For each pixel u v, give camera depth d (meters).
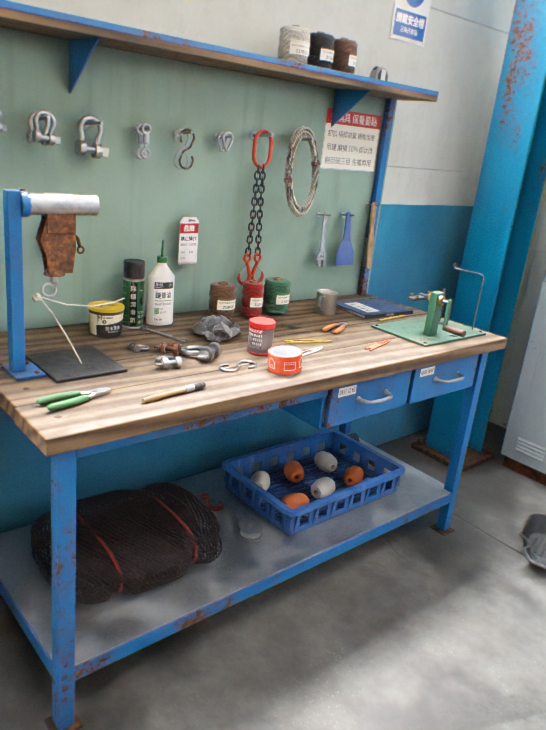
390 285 2.938
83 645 1.614
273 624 2.005
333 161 2.442
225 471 2.336
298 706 1.728
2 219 1.737
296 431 2.835
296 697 1.755
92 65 1.762
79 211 1.512
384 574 2.296
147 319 2.036
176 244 2.111
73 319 1.960
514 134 2.710
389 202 2.754
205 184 2.110
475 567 2.391
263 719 1.679
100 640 1.634
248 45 2.077
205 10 1.946
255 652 1.890
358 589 2.204
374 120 2.513
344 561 2.343
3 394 1.442
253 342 1.865
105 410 1.414
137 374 1.635
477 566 2.399
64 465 1.353
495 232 2.834
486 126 3.025
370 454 2.564
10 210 1.418
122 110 1.855
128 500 1.974
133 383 1.577
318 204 2.462
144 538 1.828
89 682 1.733
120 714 1.650
